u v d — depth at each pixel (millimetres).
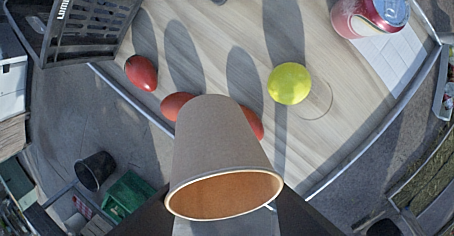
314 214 57
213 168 71
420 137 743
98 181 1078
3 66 818
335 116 275
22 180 1985
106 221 1276
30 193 2022
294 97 222
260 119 286
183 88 314
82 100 1168
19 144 1446
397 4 106
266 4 238
